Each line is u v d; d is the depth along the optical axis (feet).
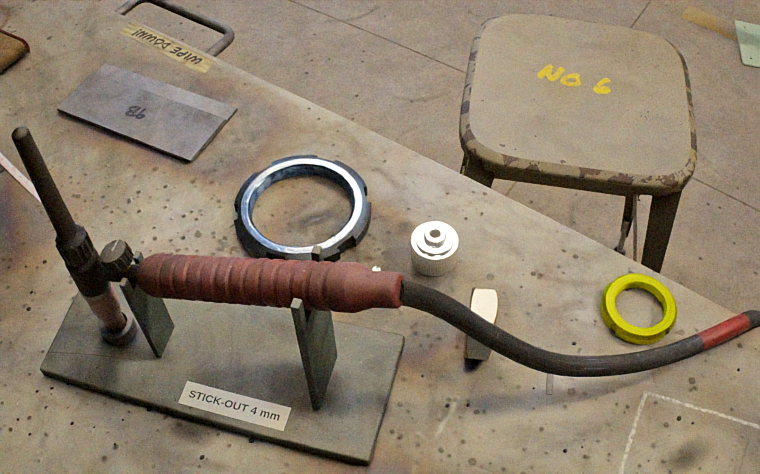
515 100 3.562
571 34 3.835
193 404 1.591
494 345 1.428
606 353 1.679
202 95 2.182
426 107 6.360
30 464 1.539
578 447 1.553
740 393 1.605
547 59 3.730
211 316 1.718
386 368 1.636
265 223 1.910
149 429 1.593
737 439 1.542
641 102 3.550
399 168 2.005
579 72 3.673
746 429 1.554
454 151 6.069
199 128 2.080
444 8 7.136
